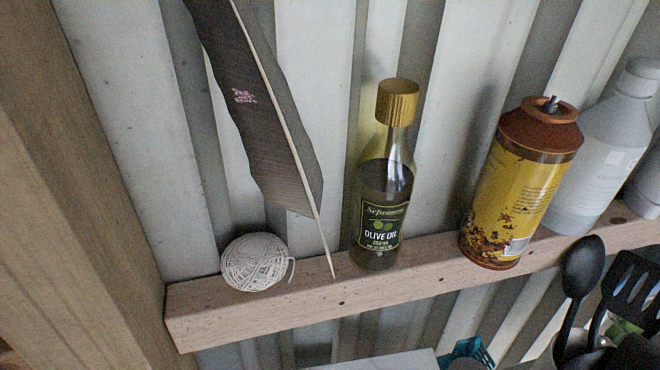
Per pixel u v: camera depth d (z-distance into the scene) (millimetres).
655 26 355
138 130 267
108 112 253
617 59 384
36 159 168
